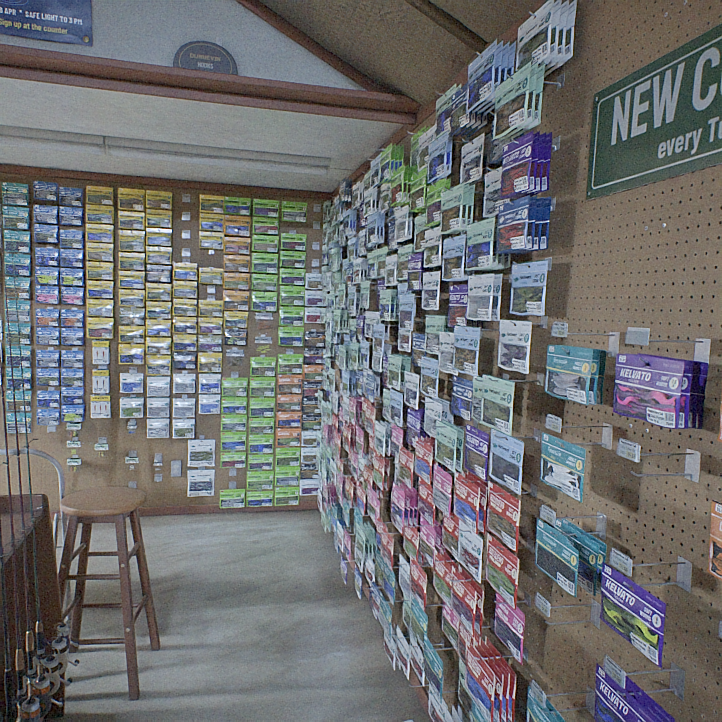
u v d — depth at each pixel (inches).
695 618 45.46
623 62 54.35
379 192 122.67
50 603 94.36
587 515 58.22
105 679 105.72
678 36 48.10
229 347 184.78
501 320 68.50
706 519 44.48
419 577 90.86
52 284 172.56
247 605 132.15
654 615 43.16
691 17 46.89
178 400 179.76
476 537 73.71
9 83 103.30
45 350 170.71
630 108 53.01
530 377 68.84
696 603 45.37
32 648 85.51
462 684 79.25
